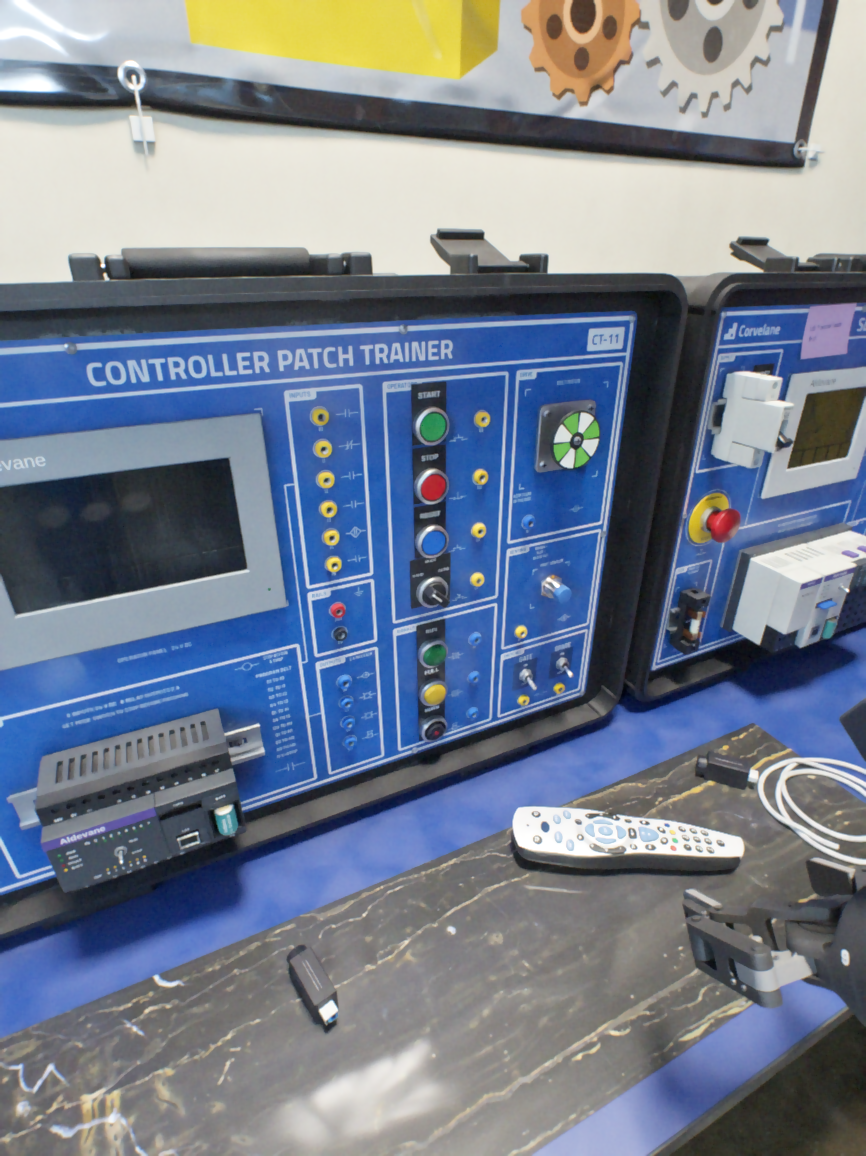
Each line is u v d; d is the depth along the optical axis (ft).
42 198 1.776
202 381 1.305
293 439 1.445
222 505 1.427
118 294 1.126
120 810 1.412
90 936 1.653
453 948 1.625
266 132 1.947
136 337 1.218
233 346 1.303
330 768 1.941
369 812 2.034
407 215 2.244
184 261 1.433
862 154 3.064
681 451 1.949
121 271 1.264
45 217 1.798
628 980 1.549
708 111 2.584
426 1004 1.500
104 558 1.361
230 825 1.521
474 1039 1.431
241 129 1.915
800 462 2.324
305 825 1.890
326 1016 1.423
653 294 1.731
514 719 2.238
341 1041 1.427
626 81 2.354
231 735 1.693
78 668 1.449
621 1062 1.388
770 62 2.615
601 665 2.346
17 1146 1.245
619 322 1.709
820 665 2.759
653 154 2.554
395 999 1.511
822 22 2.640
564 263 2.602
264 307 1.306
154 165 1.859
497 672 2.092
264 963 1.588
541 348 1.635
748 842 1.917
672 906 1.728
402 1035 1.439
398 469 1.600
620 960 1.594
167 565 1.424
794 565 2.318
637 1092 1.336
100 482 1.292
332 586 1.662
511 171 2.339
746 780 2.085
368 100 2.027
